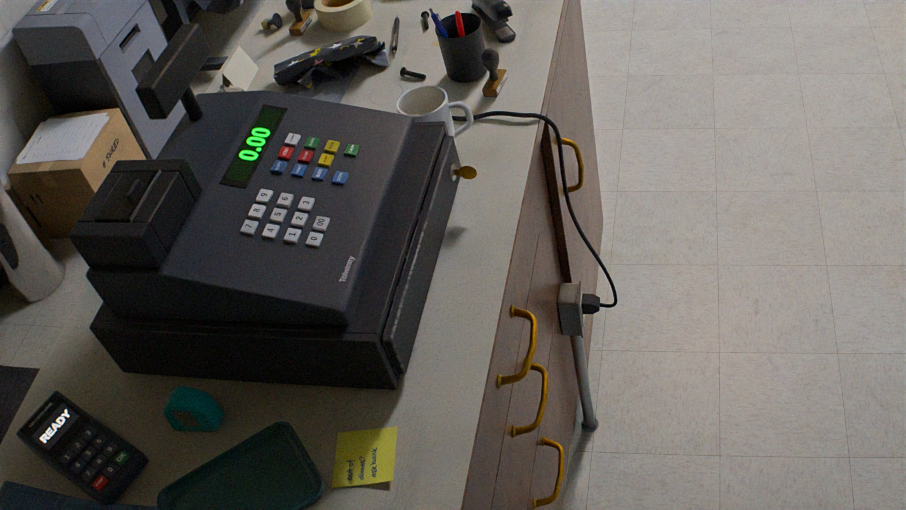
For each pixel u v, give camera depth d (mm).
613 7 3433
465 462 984
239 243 1036
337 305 996
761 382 2124
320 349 1015
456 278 1190
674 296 2352
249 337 1017
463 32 1445
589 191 2103
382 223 1121
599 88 3056
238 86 1568
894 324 2198
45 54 2665
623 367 2205
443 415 1033
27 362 2422
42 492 997
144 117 2936
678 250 2470
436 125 1267
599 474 1995
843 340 2183
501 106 1457
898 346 2148
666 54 3162
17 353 2452
